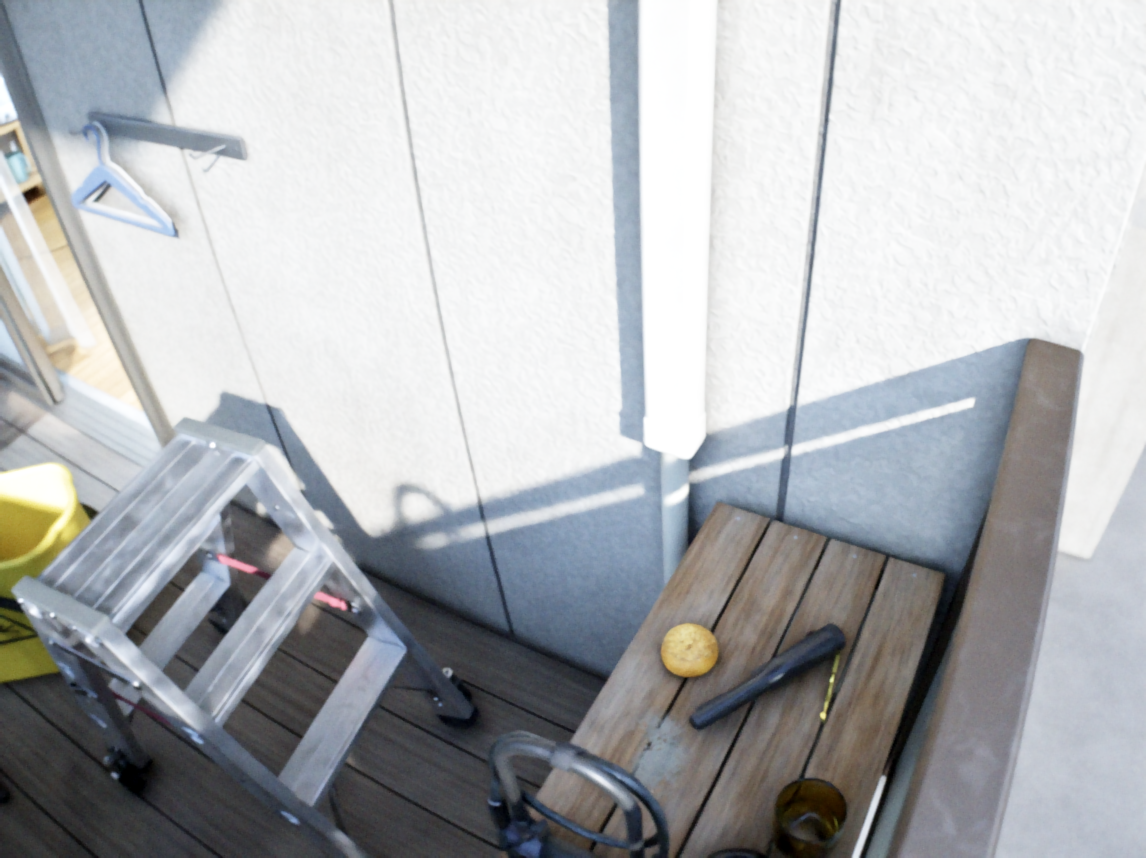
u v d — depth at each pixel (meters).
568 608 1.734
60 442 2.310
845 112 0.883
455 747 1.687
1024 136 0.821
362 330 1.448
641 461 1.355
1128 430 5.217
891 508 1.206
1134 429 5.194
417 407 1.518
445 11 0.987
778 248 1.021
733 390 1.187
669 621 1.113
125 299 1.784
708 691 1.032
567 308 1.217
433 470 1.624
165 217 1.466
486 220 1.175
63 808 1.445
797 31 0.847
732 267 1.064
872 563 1.205
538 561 1.667
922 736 1.088
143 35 1.222
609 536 1.515
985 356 0.997
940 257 0.944
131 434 2.357
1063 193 0.840
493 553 1.736
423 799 1.585
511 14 0.957
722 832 0.886
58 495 1.708
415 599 1.983
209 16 1.140
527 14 0.950
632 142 1.008
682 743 0.973
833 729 0.996
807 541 1.234
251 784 1.204
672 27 0.835
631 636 1.702
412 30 1.023
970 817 0.512
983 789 0.528
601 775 0.650
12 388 2.495
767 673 1.018
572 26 0.939
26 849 1.362
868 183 0.924
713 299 1.106
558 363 1.294
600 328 1.215
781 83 0.890
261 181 1.321
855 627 1.117
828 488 1.230
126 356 1.912
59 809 1.441
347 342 1.489
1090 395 5.185
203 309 1.646
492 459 1.517
